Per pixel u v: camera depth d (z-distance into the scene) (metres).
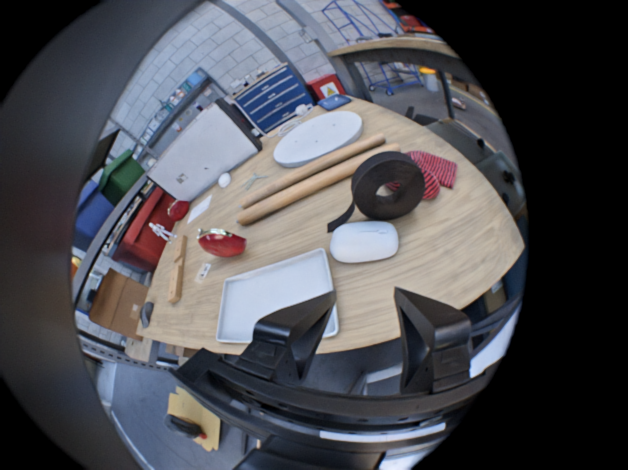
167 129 2.439
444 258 0.118
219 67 1.655
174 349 0.859
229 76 1.782
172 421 0.617
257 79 1.552
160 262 0.750
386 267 0.177
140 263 0.980
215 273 0.415
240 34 1.189
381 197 0.193
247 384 0.052
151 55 1.314
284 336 0.066
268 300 0.273
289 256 0.299
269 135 0.766
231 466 0.361
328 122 0.439
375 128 0.310
